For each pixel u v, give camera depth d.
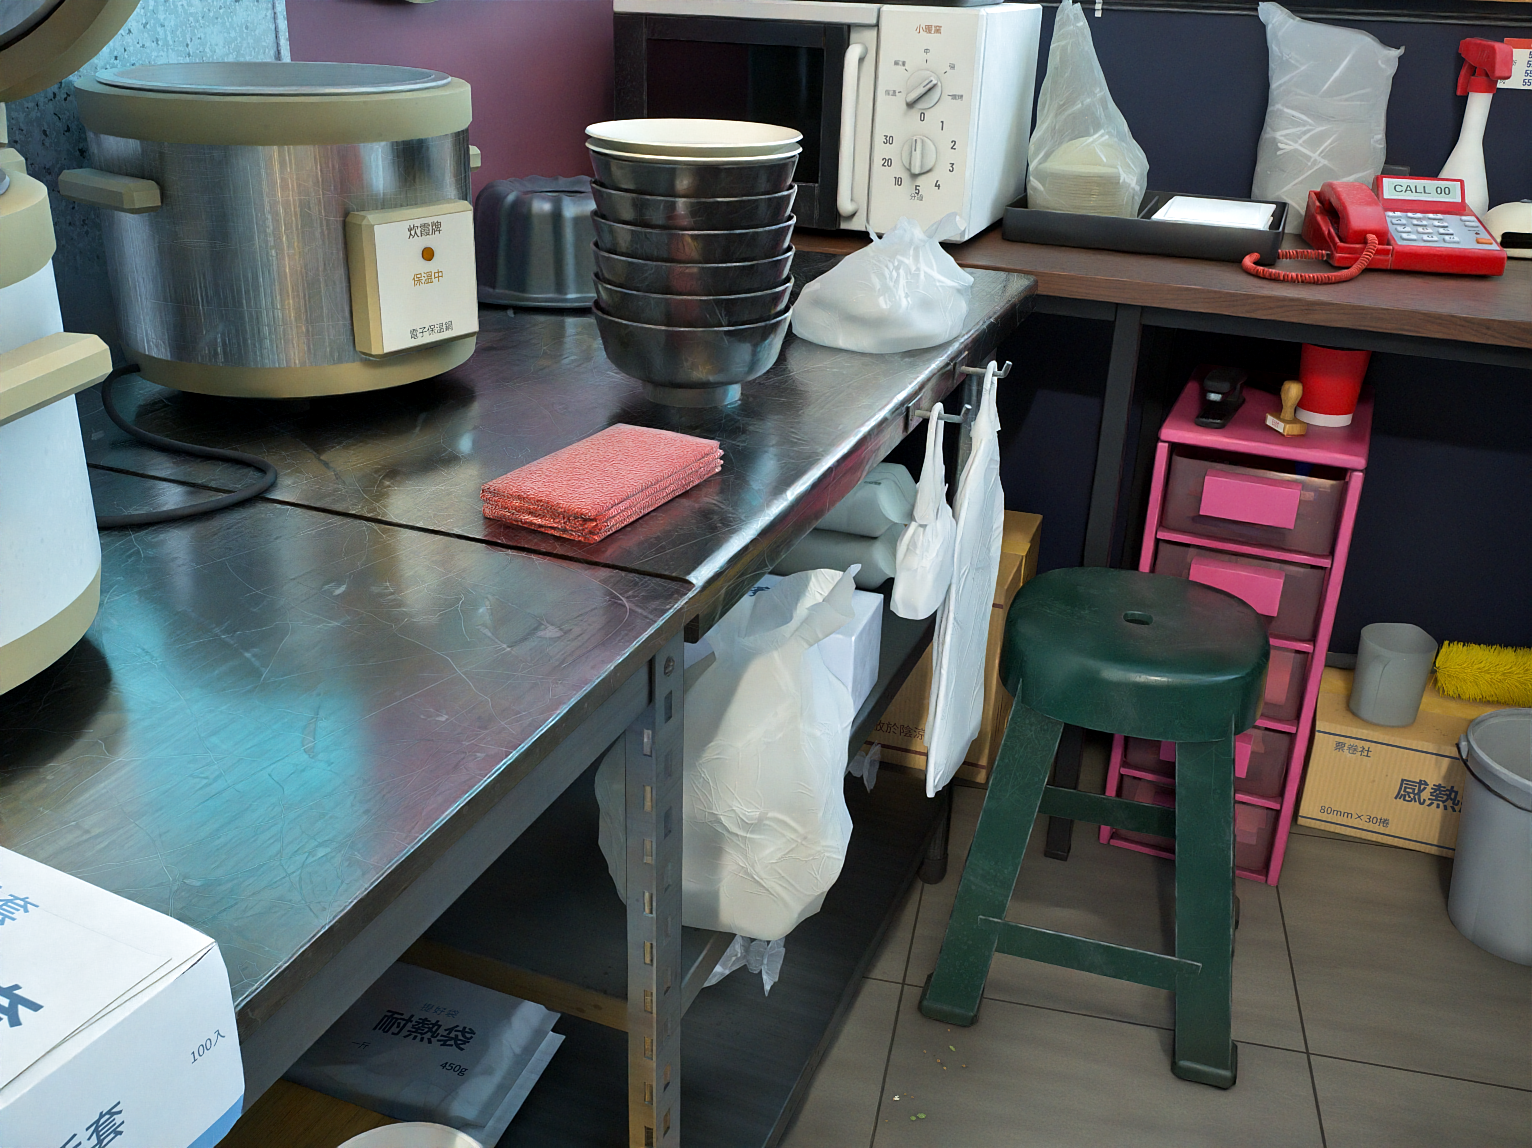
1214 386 1.711
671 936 0.852
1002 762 1.522
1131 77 1.993
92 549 0.657
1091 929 1.785
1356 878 1.903
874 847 1.694
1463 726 1.950
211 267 0.958
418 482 0.913
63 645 0.632
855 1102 1.503
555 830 1.149
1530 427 1.964
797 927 1.550
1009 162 1.815
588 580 0.779
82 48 0.667
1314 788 1.989
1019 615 1.535
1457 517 2.043
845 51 1.632
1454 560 2.066
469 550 0.813
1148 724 1.434
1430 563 2.080
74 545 0.632
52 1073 0.346
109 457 0.939
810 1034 1.397
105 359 0.600
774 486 0.926
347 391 1.013
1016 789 1.525
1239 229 1.660
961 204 1.643
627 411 1.067
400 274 0.984
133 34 1.108
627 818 0.847
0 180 0.600
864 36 1.627
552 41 1.688
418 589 0.761
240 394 0.997
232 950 0.485
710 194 0.986
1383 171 1.900
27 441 0.590
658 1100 0.882
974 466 1.267
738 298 1.018
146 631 0.706
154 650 0.687
